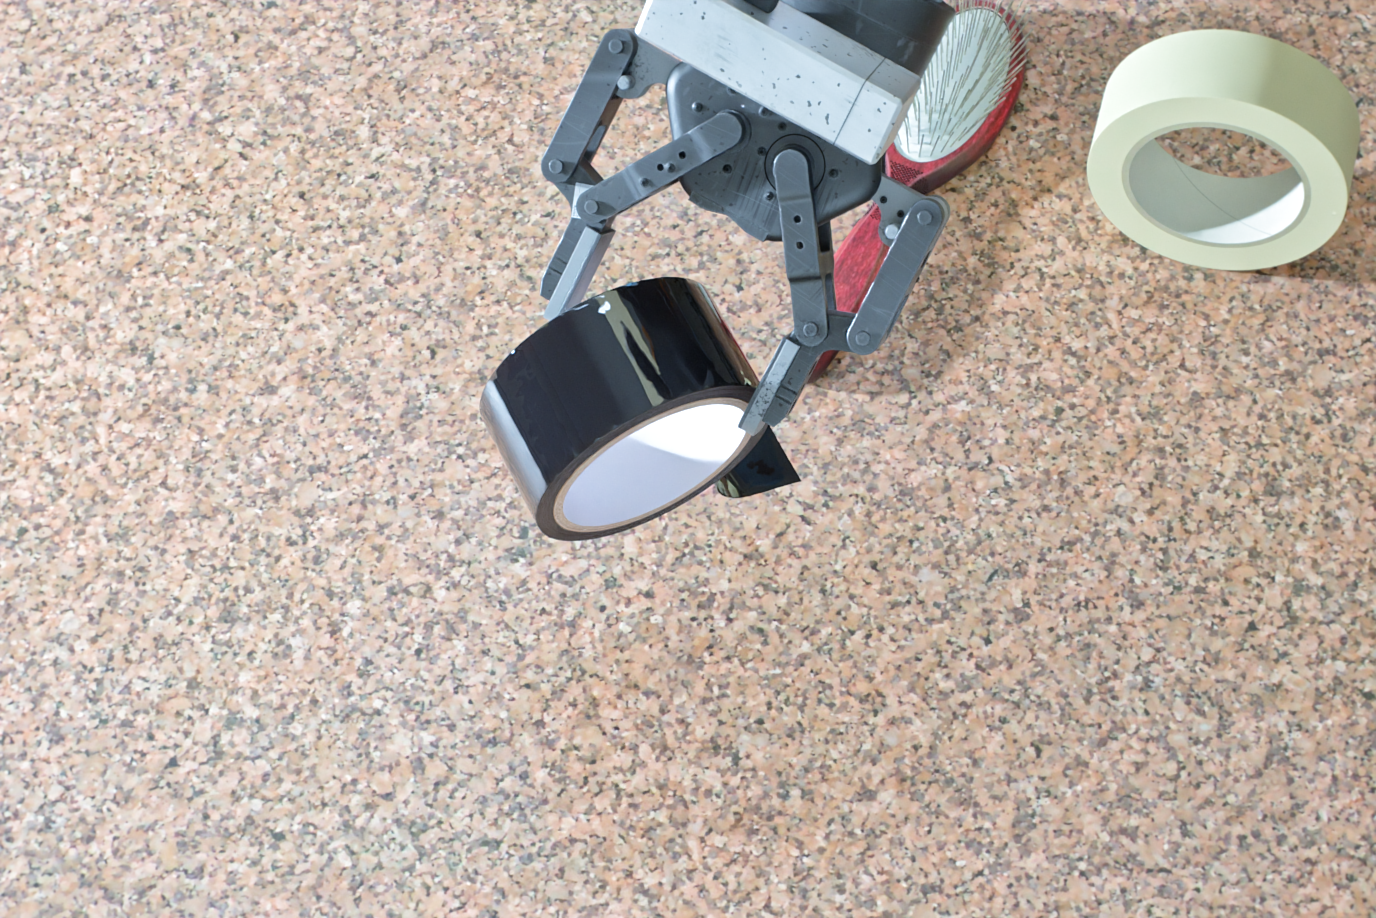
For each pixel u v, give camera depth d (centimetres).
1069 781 108.3
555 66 126.7
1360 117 126.4
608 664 110.5
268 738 108.4
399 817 106.8
